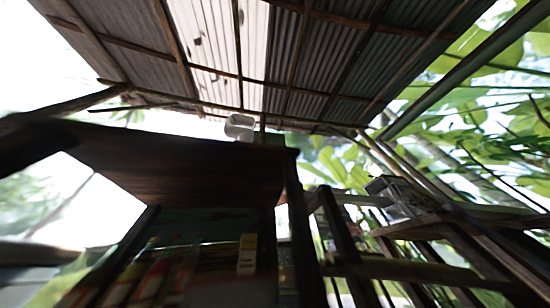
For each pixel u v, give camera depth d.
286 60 1.477
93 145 0.435
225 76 1.557
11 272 0.450
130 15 1.285
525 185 3.927
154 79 1.643
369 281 0.383
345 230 0.461
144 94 1.624
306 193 0.703
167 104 1.602
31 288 0.487
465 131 2.050
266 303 0.300
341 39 1.391
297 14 1.249
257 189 0.687
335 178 3.476
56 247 0.508
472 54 1.258
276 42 1.367
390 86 1.687
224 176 0.584
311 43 1.389
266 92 1.723
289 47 1.399
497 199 1.987
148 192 0.647
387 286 9.741
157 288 0.464
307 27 1.312
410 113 1.530
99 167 0.506
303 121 1.918
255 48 1.395
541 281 0.828
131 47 1.413
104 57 1.437
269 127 2.170
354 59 1.442
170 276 0.609
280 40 1.370
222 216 0.791
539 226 0.812
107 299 0.449
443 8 1.341
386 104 1.958
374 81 1.701
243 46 1.392
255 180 0.621
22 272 0.465
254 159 0.507
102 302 0.448
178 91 1.724
